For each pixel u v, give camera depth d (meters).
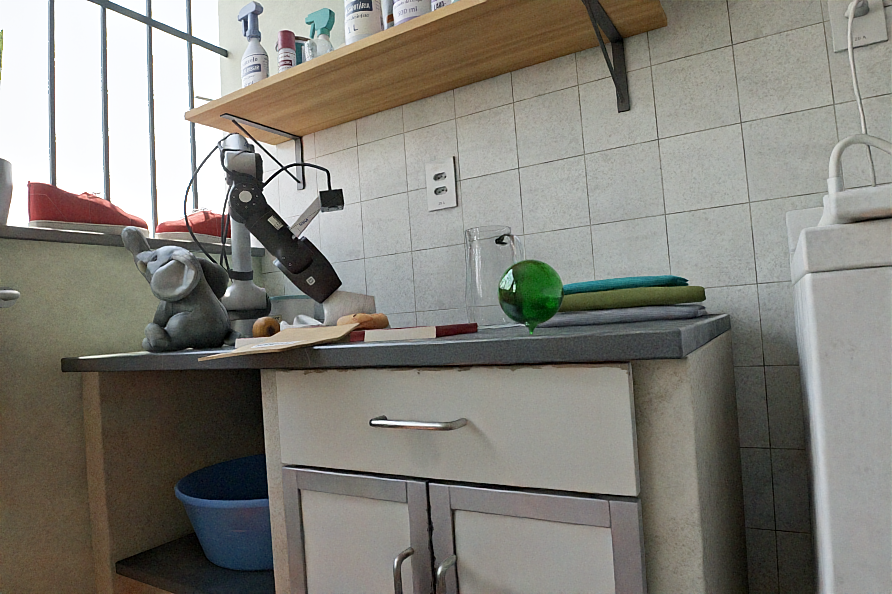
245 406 1.477
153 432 1.255
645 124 1.132
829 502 0.424
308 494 0.832
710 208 1.071
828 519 0.424
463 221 1.347
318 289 1.136
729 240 1.055
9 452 1.102
